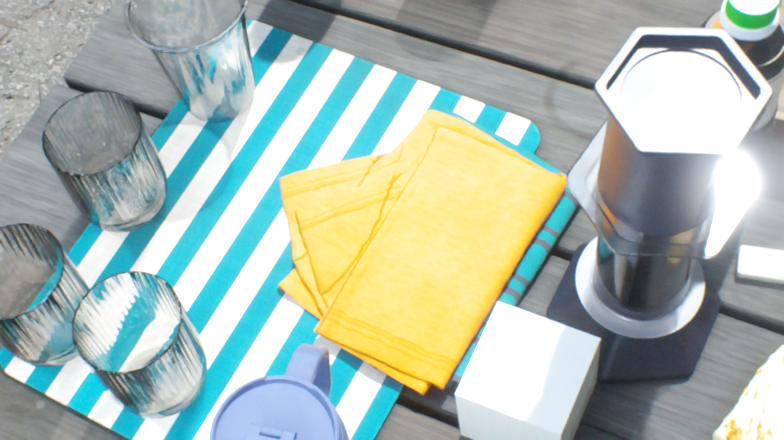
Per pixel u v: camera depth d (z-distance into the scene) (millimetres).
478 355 817
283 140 1012
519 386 802
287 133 1015
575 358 806
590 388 850
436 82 1026
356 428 876
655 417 853
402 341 889
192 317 940
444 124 979
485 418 817
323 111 1021
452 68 1031
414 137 984
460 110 1003
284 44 1064
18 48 2119
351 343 897
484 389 804
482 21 1052
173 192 1001
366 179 971
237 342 924
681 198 687
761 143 842
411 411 882
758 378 832
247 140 1017
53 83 2068
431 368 875
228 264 959
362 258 921
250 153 1010
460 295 897
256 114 1030
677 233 720
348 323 903
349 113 1017
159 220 989
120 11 1116
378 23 1076
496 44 1037
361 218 948
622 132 655
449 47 1057
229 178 1000
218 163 1010
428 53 1042
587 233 934
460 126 973
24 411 924
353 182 974
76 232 1000
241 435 774
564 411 789
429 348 884
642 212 709
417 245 925
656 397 860
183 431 893
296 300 931
